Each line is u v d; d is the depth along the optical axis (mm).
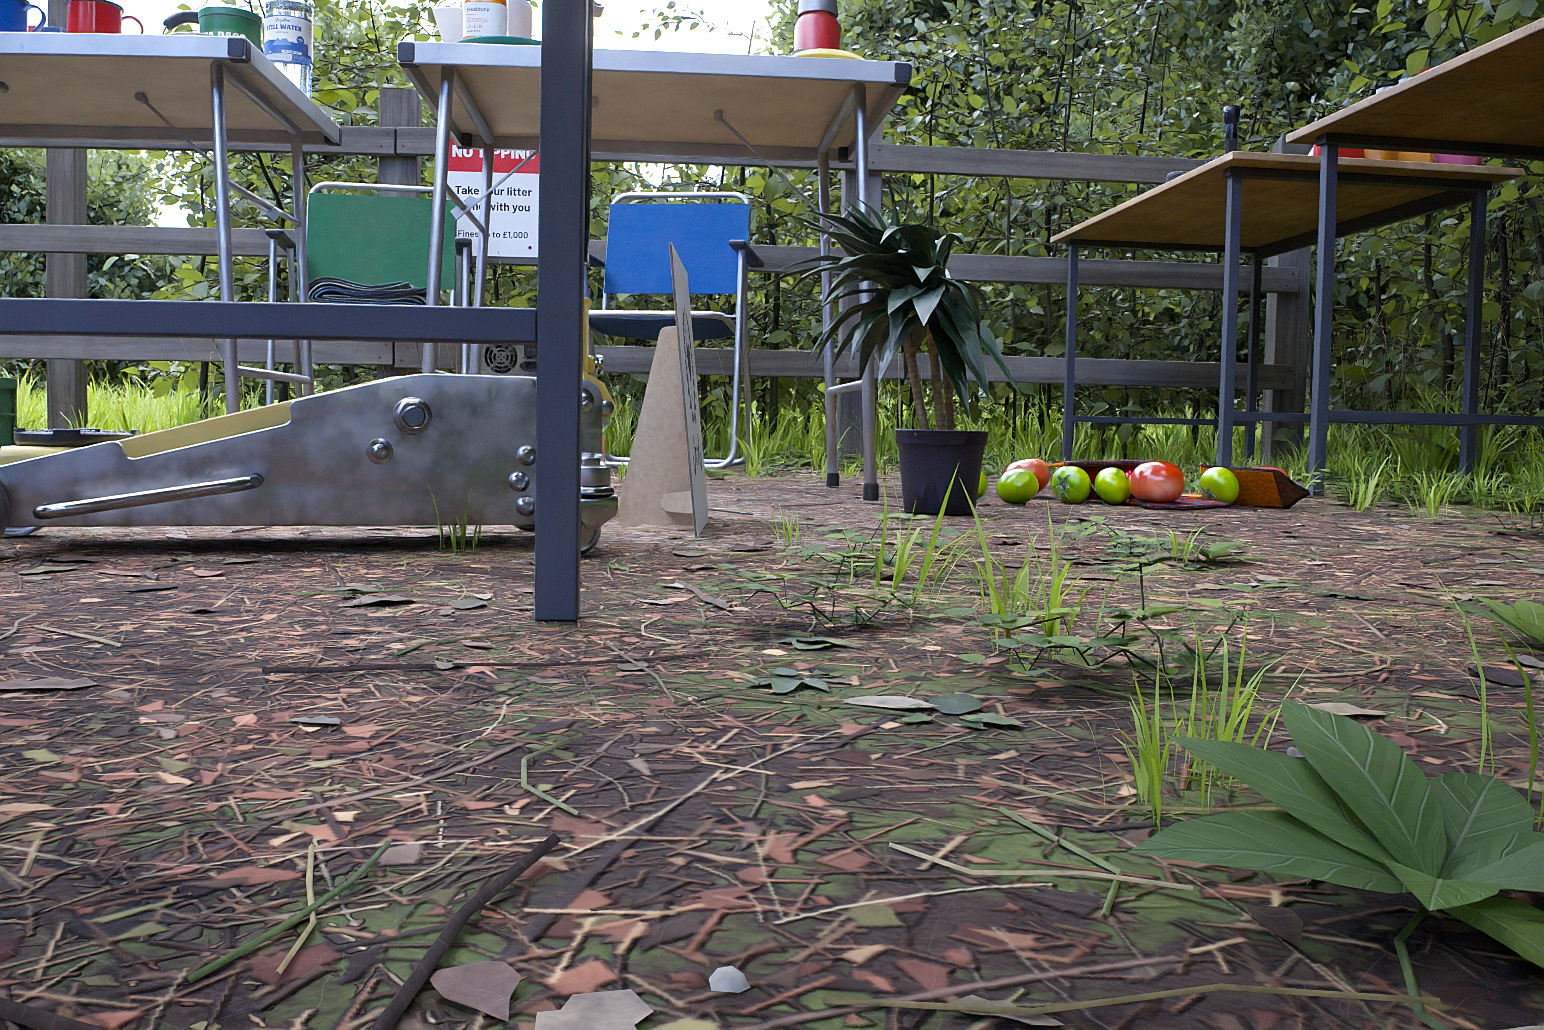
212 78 1921
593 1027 230
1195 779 401
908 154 4098
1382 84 9029
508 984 244
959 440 1685
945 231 5335
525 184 3998
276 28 2293
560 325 705
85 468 990
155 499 958
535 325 706
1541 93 2128
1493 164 3126
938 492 1700
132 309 687
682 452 1410
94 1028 217
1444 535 1501
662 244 3772
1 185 19269
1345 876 283
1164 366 4219
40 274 19083
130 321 687
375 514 1068
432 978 245
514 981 245
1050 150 4743
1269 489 2052
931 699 517
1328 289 2498
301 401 1041
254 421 1049
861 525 1484
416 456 1075
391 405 1066
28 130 2391
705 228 3763
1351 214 3353
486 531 1263
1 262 18695
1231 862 280
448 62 1884
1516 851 300
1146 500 1981
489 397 1092
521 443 1104
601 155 4016
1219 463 2868
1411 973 253
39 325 683
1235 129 3024
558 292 703
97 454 993
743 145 2509
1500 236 3720
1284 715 351
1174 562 1084
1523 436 4313
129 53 1844
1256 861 282
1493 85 2095
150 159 20167
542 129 696
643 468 1411
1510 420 2553
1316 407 2516
